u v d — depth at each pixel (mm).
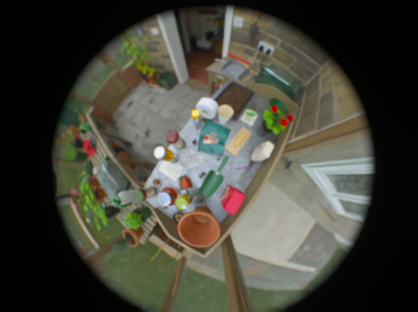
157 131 1504
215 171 527
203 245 373
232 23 320
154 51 887
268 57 500
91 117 770
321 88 278
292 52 311
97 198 531
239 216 422
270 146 426
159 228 963
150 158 1472
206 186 567
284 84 575
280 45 337
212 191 551
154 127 1510
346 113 125
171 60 1044
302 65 370
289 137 470
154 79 1355
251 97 560
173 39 670
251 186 519
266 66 596
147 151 1481
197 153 584
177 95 1554
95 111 1048
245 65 615
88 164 617
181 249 863
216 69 637
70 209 1475
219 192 568
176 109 1531
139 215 509
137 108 1548
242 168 574
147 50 874
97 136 684
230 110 506
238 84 577
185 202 455
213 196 566
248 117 593
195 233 446
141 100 1563
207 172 576
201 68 1613
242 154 583
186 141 589
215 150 538
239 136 574
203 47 1631
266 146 427
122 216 629
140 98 1568
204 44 1460
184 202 455
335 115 174
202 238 419
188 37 1229
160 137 1496
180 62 1120
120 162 700
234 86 582
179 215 545
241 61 593
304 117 385
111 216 530
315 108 303
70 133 491
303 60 328
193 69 1612
